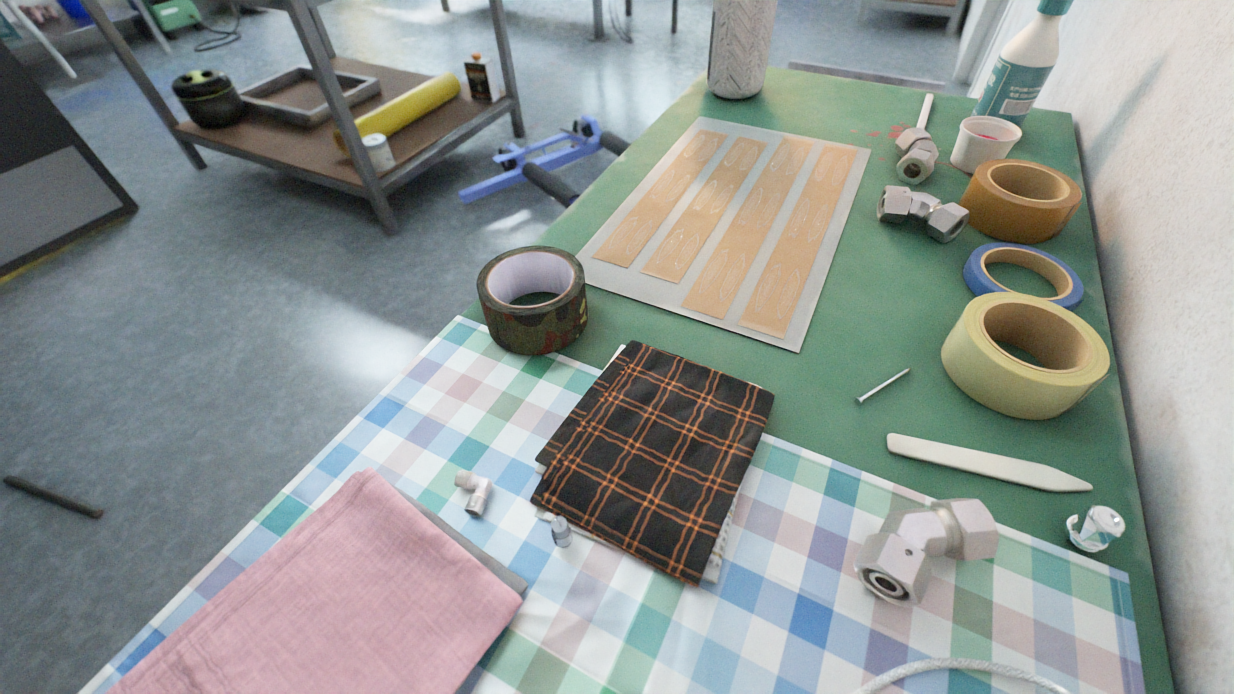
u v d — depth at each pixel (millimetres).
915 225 613
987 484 390
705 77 924
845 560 353
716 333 501
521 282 530
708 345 490
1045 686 290
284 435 1367
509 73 2256
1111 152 647
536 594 342
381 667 308
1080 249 576
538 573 351
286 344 1589
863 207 640
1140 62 654
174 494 1258
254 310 1695
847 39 3296
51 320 1682
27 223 1827
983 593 337
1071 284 512
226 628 324
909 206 592
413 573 344
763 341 490
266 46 3417
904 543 324
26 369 1541
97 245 1955
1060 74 964
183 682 306
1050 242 586
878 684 300
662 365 456
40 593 1109
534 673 312
